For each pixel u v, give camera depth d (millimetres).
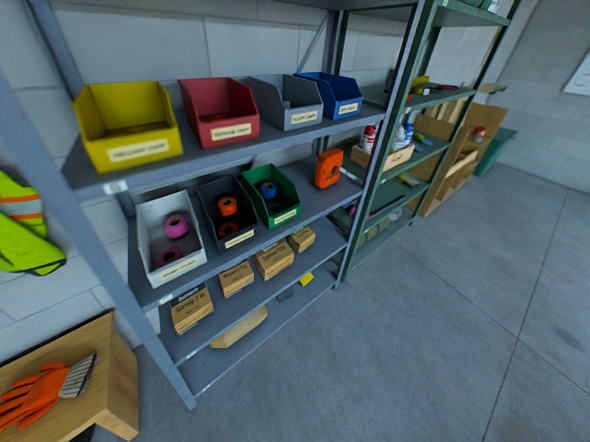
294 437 898
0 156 547
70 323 857
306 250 1137
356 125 734
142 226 649
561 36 2438
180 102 738
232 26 729
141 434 889
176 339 781
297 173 1104
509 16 1179
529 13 2535
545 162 2769
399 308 1356
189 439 883
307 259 1090
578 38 2348
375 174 1032
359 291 1439
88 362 741
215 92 672
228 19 713
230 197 825
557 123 2611
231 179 861
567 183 2656
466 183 2649
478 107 2409
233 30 736
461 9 806
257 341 1088
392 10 845
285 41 867
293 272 1026
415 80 1427
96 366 757
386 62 1323
